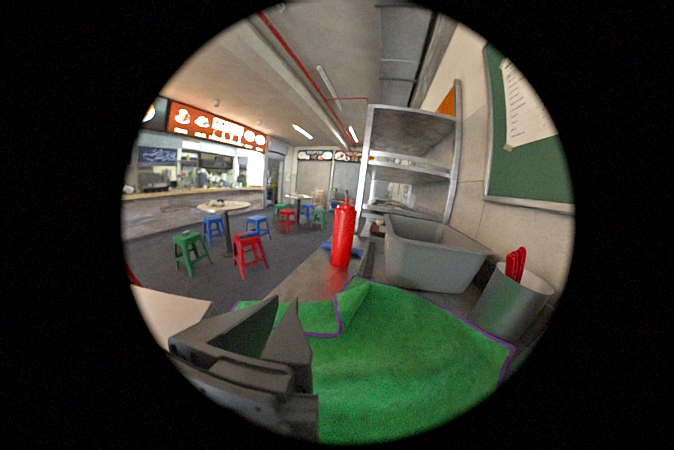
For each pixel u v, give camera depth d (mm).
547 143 107
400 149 1071
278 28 628
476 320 154
